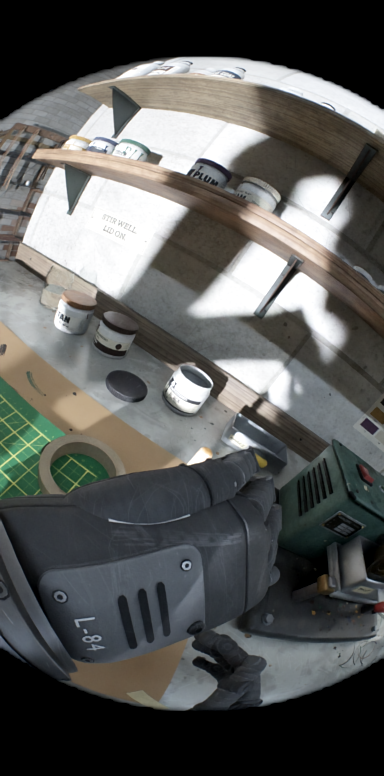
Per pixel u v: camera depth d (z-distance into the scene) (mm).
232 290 518
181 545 52
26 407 277
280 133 315
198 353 579
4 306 414
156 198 478
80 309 452
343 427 552
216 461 77
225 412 567
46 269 601
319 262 324
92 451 276
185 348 572
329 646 160
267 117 271
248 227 365
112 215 516
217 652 93
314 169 361
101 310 598
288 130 289
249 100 227
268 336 532
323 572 261
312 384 540
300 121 237
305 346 516
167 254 526
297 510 289
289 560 261
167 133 397
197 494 64
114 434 338
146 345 598
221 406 580
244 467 86
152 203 485
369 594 169
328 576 193
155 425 403
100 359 468
